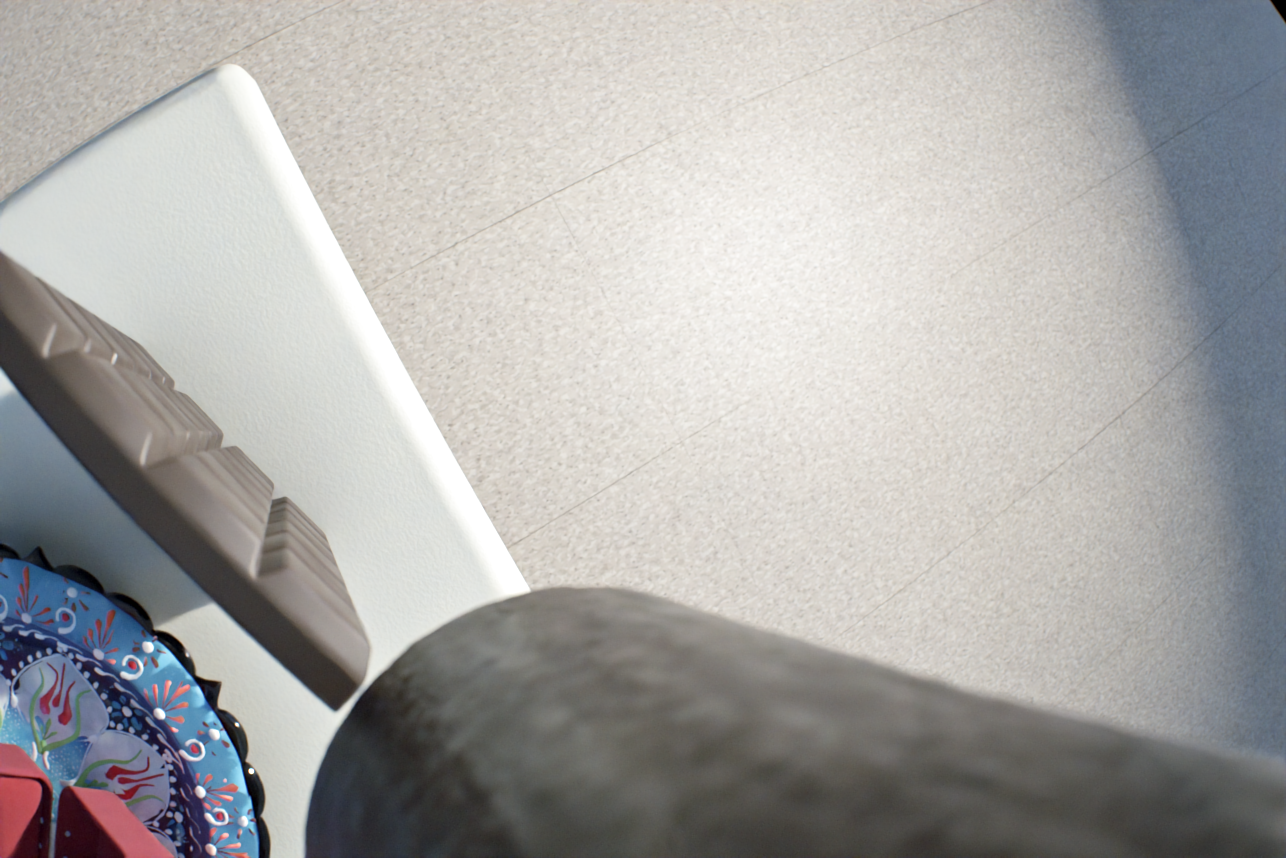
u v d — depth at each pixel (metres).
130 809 0.273
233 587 0.134
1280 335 1.497
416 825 0.073
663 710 0.069
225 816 0.274
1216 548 1.440
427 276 1.040
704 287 1.138
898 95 1.216
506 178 1.063
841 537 1.204
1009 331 1.278
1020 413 1.288
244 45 0.964
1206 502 1.426
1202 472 1.420
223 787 0.274
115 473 0.128
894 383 1.222
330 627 0.140
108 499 0.283
